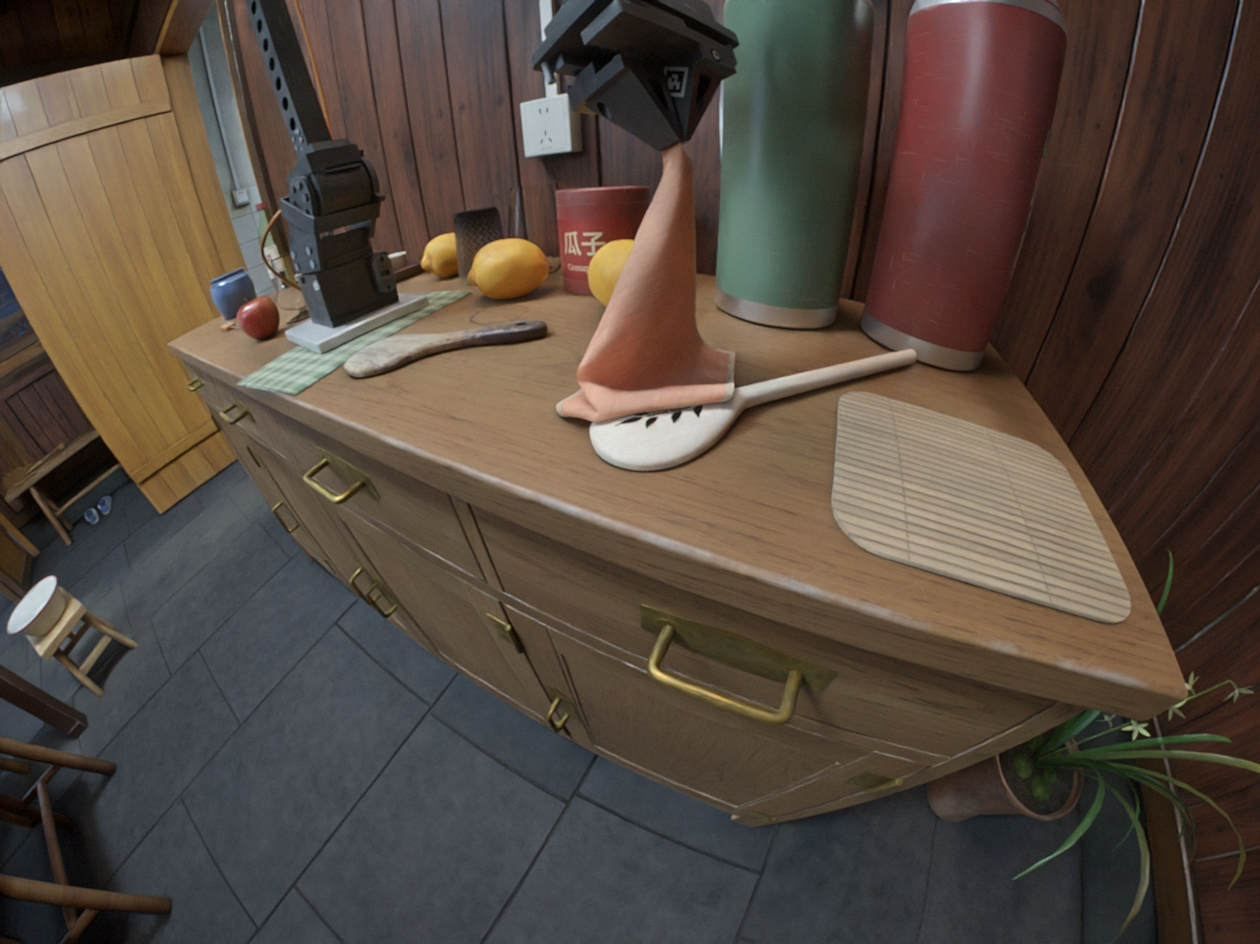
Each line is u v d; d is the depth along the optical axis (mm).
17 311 828
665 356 270
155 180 912
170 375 1289
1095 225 245
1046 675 103
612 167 504
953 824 540
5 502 917
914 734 191
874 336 329
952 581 135
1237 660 237
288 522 988
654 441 200
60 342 797
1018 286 339
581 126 479
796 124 234
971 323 257
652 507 180
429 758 757
